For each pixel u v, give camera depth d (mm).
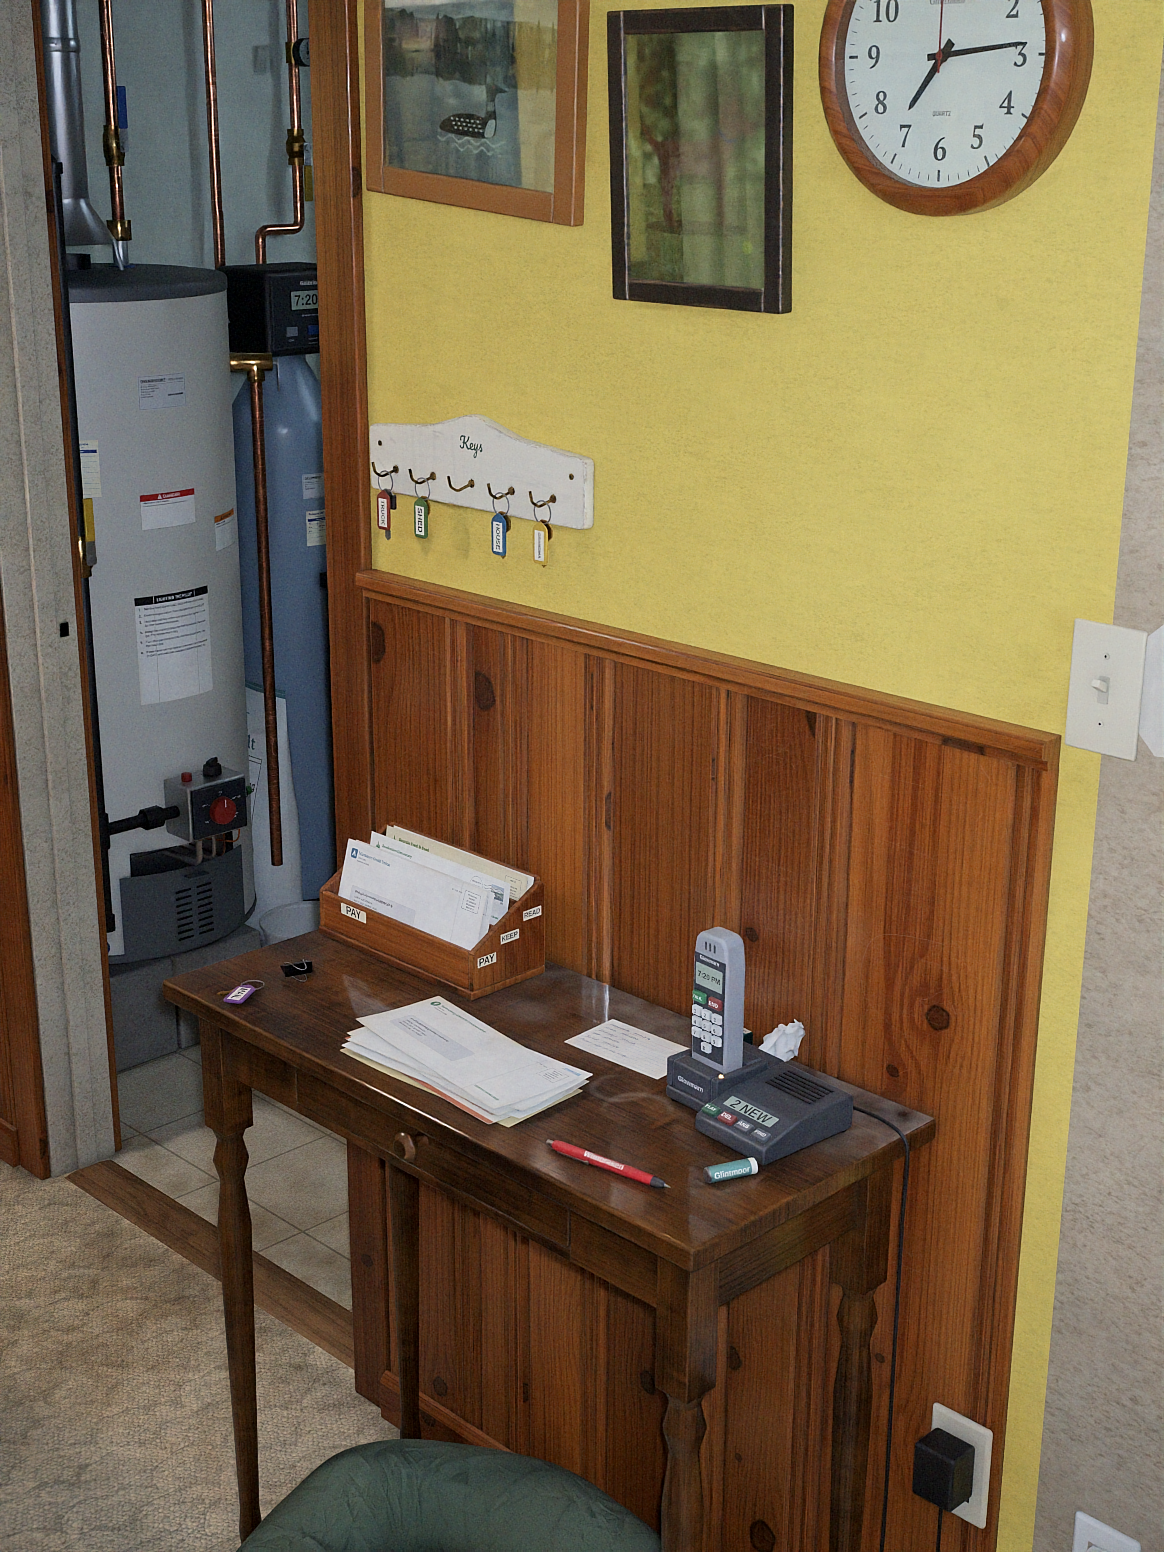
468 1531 2412
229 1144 2324
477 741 2352
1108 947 1817
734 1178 1859
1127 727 1749
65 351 3219
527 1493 2391
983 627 1839
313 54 2295
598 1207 1817
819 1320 2162
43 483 3090
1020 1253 1964
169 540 3516
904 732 1903
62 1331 2979
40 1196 3348
